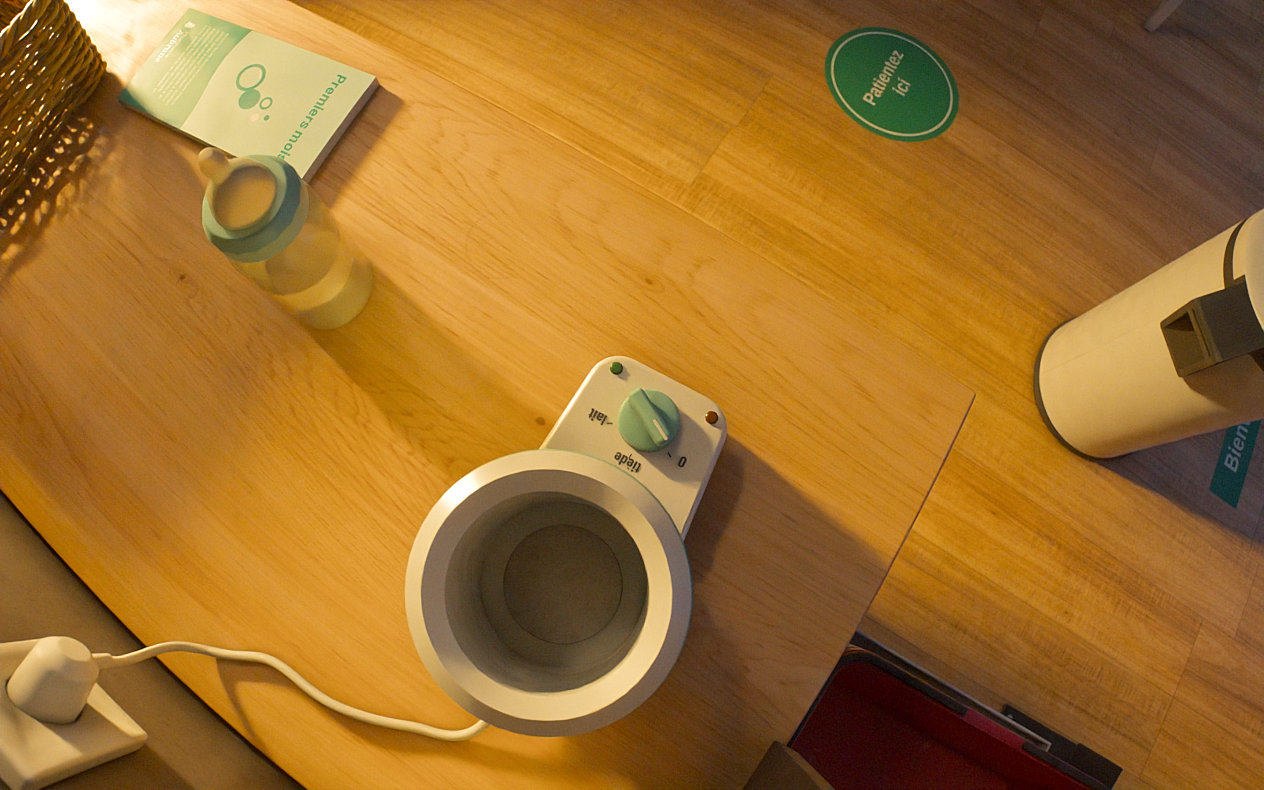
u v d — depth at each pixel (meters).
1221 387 0.878
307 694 0.377
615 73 1.546
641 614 0.355
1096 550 1.262
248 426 0.420
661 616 0.269
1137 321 1.033
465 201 0.461
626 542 0.378
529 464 0.284
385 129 0.477
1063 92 1.563
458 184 0.465
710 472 0.376
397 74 0.490
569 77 1.543
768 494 0.411
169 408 0.422
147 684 0.357
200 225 0.458
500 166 0.468
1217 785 1.124
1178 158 1.522
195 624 0.386
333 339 0.435
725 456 0.417
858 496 0.411
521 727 0.257
